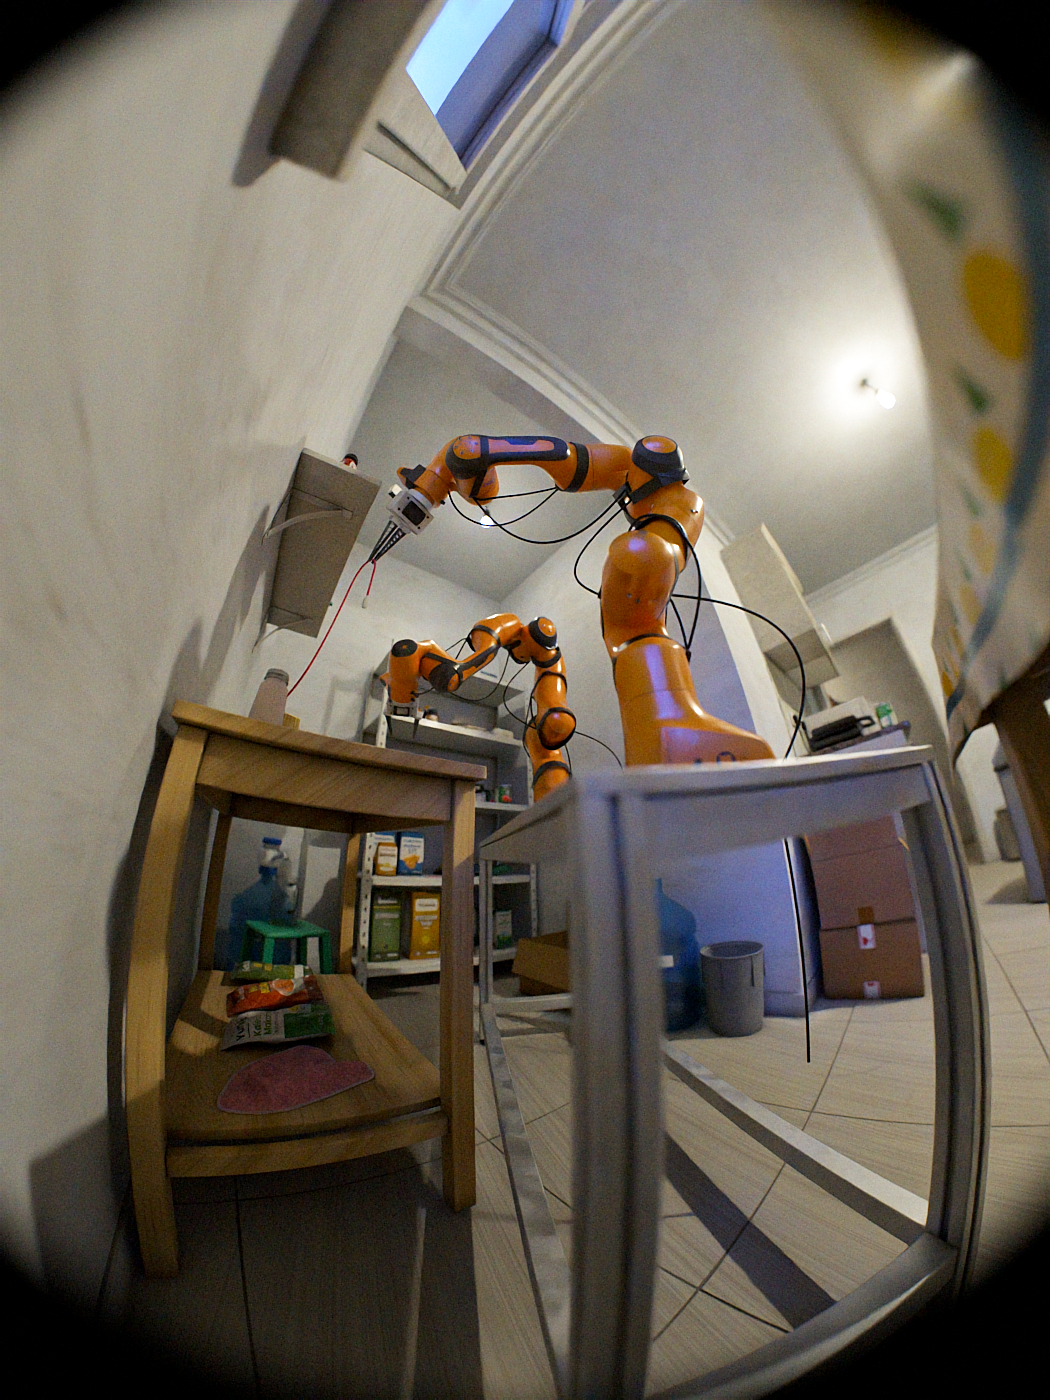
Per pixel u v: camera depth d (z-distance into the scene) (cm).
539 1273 11.4
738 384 140.4
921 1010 45.6
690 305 111.6
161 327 11.9
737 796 20.4
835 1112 30.1
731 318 113.0
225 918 116.8
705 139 52.4
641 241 91.3
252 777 41.6
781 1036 61.5
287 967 73.6
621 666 49.3
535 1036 86.3
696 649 142.4
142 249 7.2
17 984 8.7
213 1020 45.1
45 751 14.1
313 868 148.8
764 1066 51.6
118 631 21.6
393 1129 29.7
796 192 59.7
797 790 21.0
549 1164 35.1
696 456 181.0
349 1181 28.0
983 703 14.7
